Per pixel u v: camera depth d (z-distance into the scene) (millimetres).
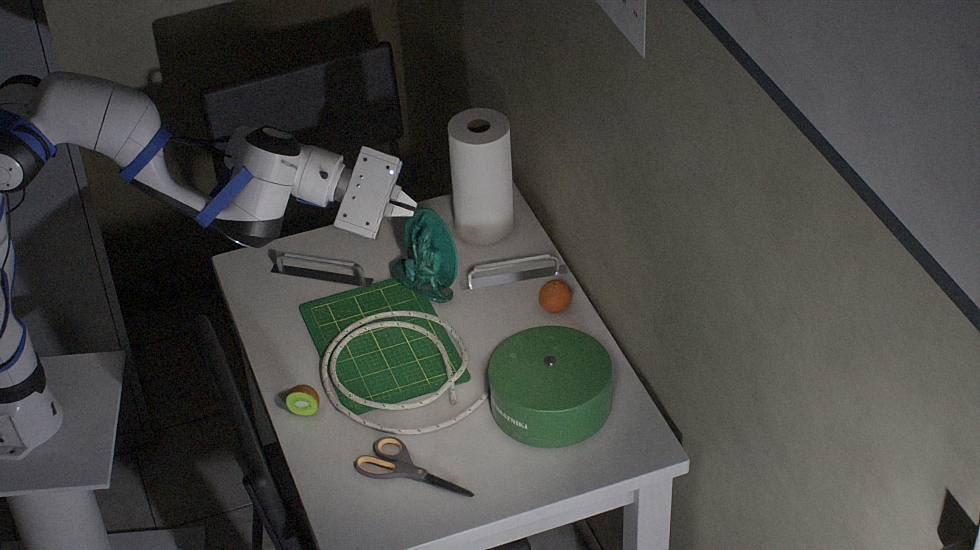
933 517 1795
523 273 2853
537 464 2504
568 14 2555
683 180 2269
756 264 2098
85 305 3261
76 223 3129
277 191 2430
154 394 3711
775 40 1868
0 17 2797
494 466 2505
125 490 3485
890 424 1841
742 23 1943
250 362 2710
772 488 2248
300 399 2581
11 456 2747
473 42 3144
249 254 2928
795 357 2055
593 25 2457
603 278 2745
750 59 1948
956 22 1487
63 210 3099
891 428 1842
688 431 2530
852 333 1877
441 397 2626
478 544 2502
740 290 2174
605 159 2570
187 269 3940
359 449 2545
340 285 2851
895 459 1852
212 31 3555
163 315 3921
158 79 3582
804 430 2087
